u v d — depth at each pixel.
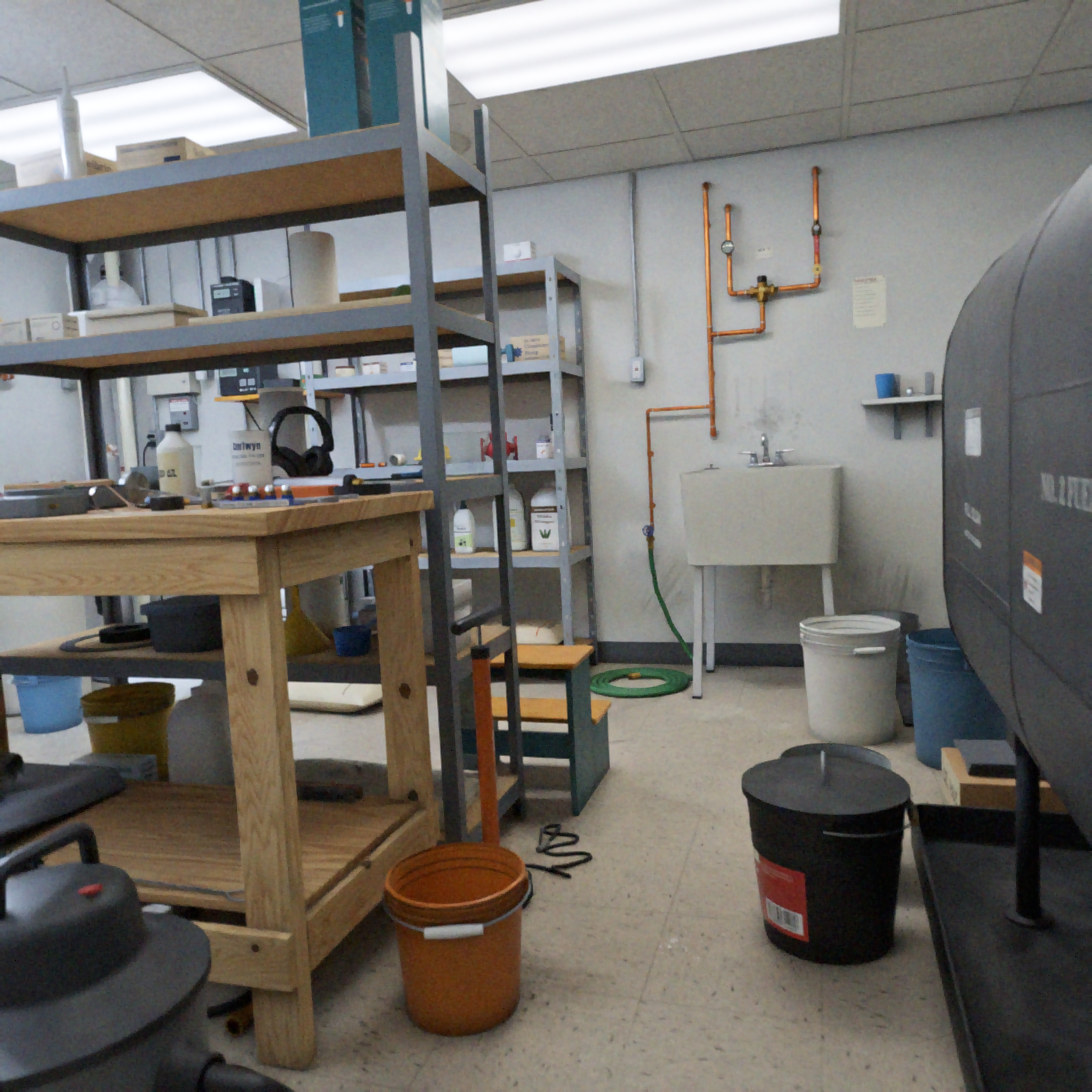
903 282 3.649
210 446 4.687
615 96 3.094
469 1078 1.417
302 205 2.385
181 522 1.377
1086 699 0.906
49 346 2.192
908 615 3.713
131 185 2.077
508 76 2.879
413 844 1.843
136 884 1.590
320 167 2.093
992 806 2.192
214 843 1.747
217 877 1.600
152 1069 1.045
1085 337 0.889
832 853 1.628
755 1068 1.407
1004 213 3.520
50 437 4.377
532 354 3.884
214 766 2.253
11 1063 0.962
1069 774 1.004
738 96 3.151
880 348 3.700
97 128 3.146
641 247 3.938
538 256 4.076
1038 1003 1.516
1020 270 1.269
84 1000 1.032
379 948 1.809
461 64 2.776
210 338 2.059
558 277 3.963
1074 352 0.928
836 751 2.170
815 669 2.917
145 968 1.096
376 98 2.038
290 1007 1.449
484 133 2.235
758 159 3.761
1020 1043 1.419
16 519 1.474
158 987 1.079
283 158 1.958
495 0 2.405
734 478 3.325
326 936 1.522
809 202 3.721
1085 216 0.947
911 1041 1.453
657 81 2.988
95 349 2.154
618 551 4.111
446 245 4.197
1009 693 1.326
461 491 2.053
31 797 1.912
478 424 4.244
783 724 3.123
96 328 2.206
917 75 3.057
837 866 1.630
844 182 3.674
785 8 2.531
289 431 2.296
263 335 2.018
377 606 1.893
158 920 1.236
